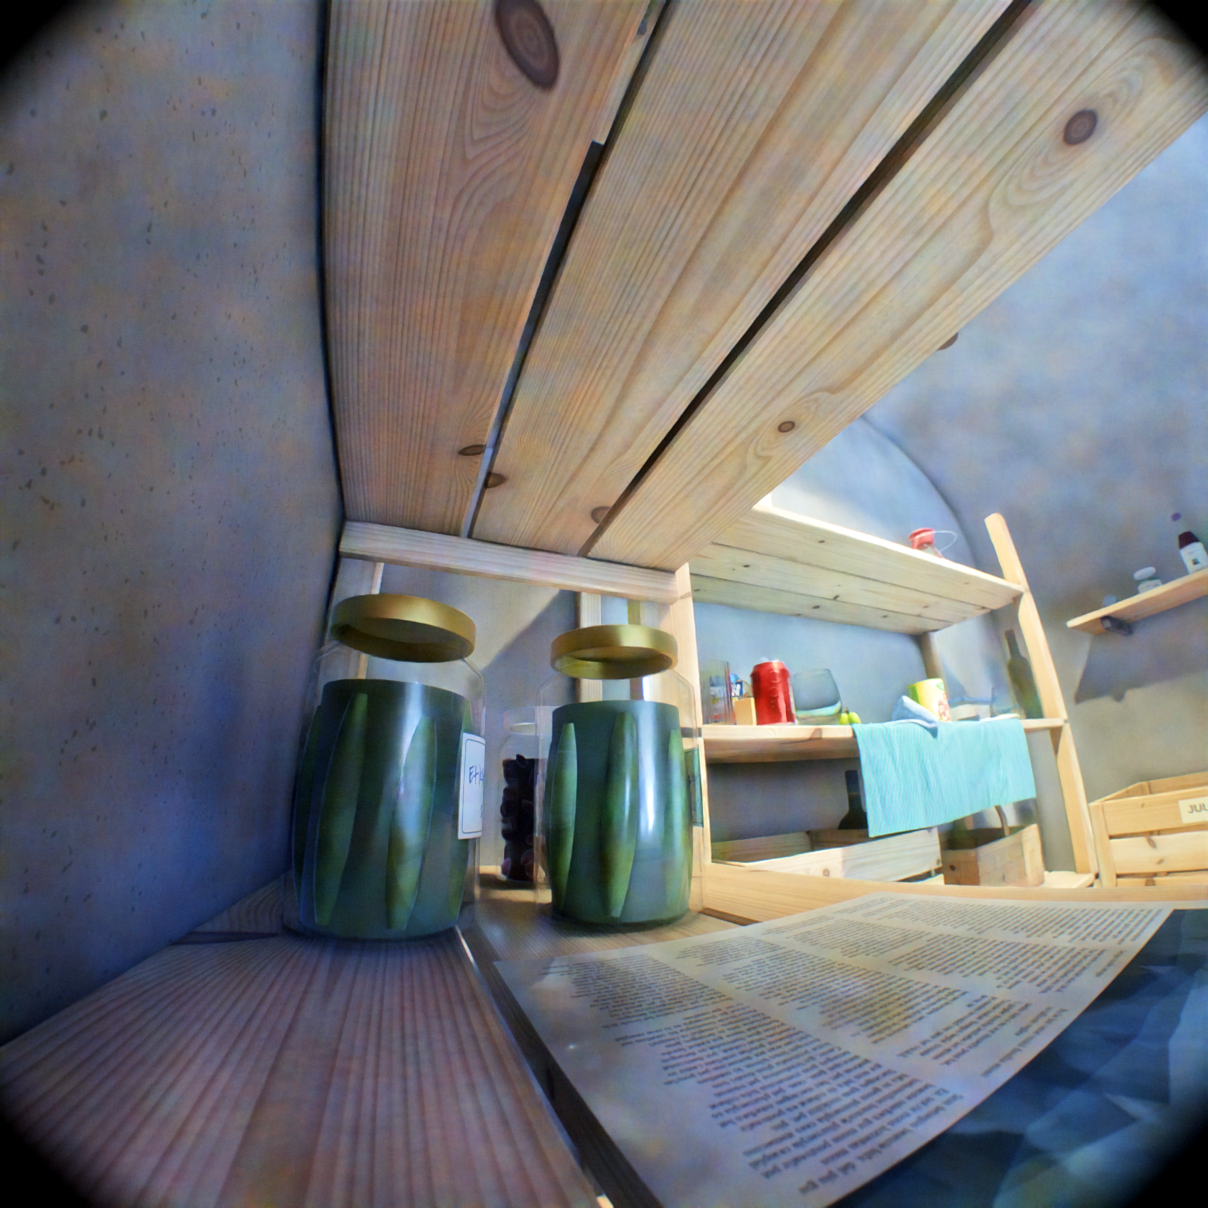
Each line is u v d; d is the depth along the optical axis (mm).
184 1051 77
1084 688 1434
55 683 94
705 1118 73
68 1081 53
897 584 1133
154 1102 57
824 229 226
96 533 106
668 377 331
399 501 461
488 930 221
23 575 80
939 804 740
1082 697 1435
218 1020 95
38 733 87
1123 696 1300
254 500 231
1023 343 1441
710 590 1147
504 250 240
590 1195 55
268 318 195
